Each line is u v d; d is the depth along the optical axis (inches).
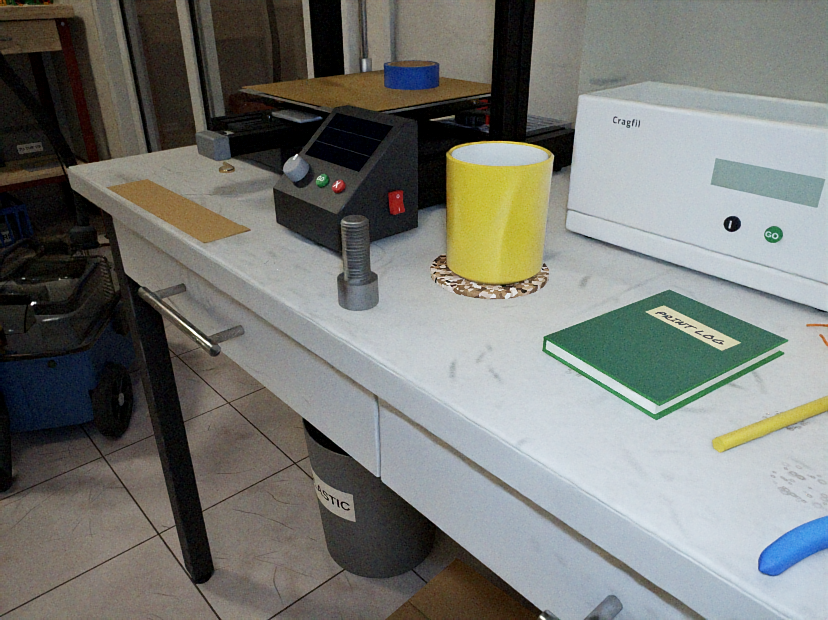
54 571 46.94
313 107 27.89
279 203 23.97
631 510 11.85
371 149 22.10
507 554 16.48
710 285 20.22
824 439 13.60
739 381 15.52
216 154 26.49
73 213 116.69
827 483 12.44
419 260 22.12
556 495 12.98
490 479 16.04
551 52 37.36
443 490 17.79
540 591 15.93
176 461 40.81
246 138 27.17
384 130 22.26
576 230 23.72
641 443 13.52
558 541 14.84
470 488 16.80
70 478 55.56
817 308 18.40
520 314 18.61
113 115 95.59
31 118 110.79
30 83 108.98
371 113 23.41
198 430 61.25
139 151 97.84
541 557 15.48
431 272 20.79
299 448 58.84
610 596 13.98
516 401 14.87
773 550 10.48
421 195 25.62
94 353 56.46
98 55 92.54
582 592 14.76
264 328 23.31
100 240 104.84
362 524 43.24
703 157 19.43
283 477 55.49
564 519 13.02
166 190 29.31
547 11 36.73
